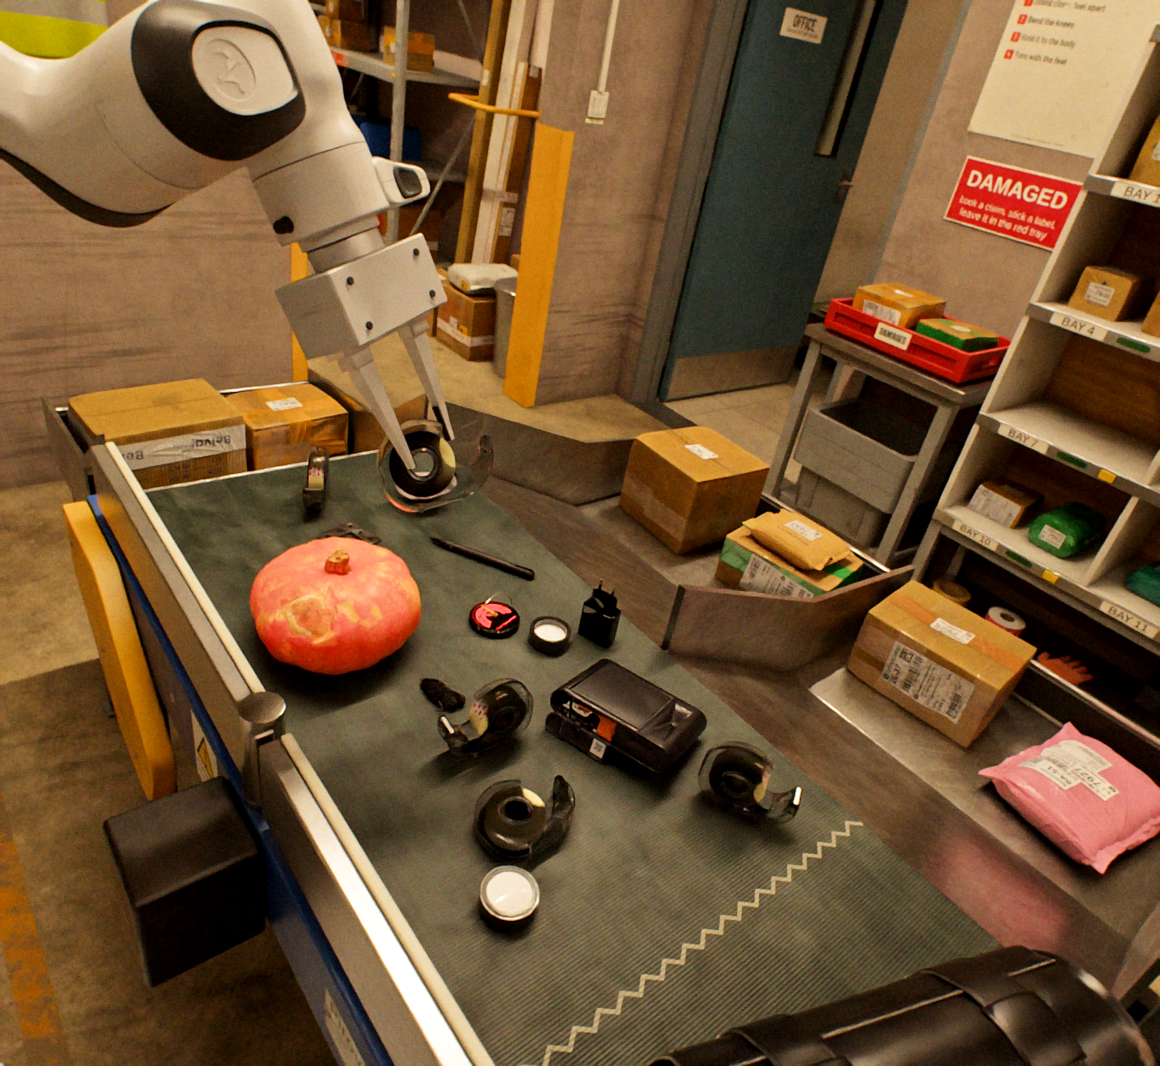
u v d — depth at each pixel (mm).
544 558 1141
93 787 1631
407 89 4726
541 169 3148
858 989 675
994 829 1097
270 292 2632
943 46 4145
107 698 1828
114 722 1775
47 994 1301
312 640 818
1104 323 1980
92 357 2401
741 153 3399
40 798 1591
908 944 719
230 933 731
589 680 877
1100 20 2130
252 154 514
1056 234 2310
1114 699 2268
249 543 1054
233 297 2567
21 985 1306
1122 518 2004
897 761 1169
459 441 1375
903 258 2672
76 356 2373
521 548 1152
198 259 2448
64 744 1706
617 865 738
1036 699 1318
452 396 3555
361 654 843
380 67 3905
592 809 786
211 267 2482
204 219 2404
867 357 2388
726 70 3192
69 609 2046
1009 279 2436
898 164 4406
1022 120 2318
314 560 878
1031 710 1332
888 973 692
